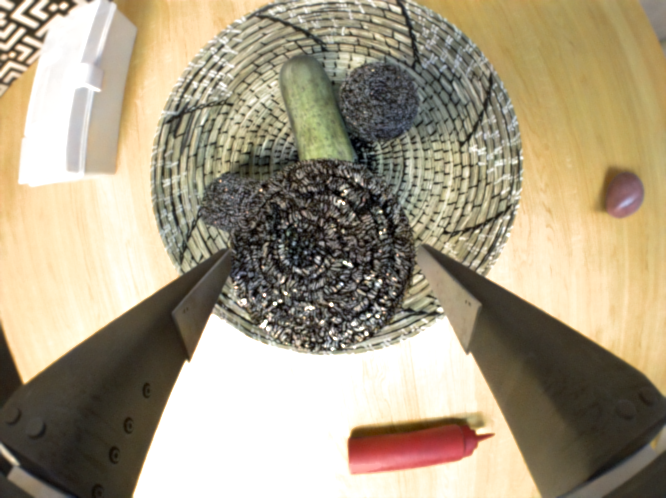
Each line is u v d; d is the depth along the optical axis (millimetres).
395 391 374
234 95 315
